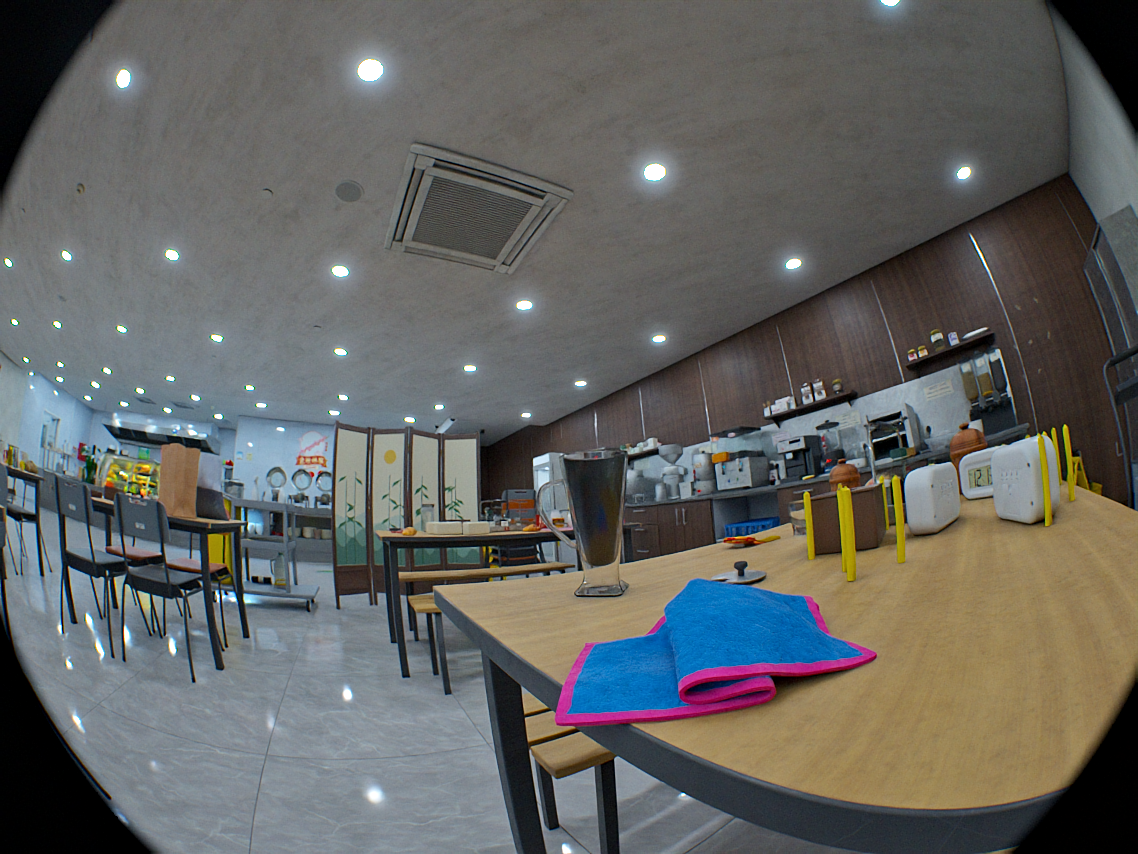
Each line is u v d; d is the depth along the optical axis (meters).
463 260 2.500
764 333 3.659
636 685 0.156
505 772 0.358
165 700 0.482
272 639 1.557
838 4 0.695
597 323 3.654
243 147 1.147
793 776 0.069
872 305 2.648
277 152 1.283
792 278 2.913
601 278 2.919
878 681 0.107
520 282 2.894
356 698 1.156
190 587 1.083
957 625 0.116
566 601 0.387
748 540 0.656
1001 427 1.524
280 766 0.531
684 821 0.533
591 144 1.680
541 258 2.621
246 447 6.033
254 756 0.512
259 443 6.229
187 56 0.456
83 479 2.465
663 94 1.373
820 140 1.508
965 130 1.029
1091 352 0.852
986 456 0.433
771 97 1.308
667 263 2.750
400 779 0.681
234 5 0.392
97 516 2.464
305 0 0.581
